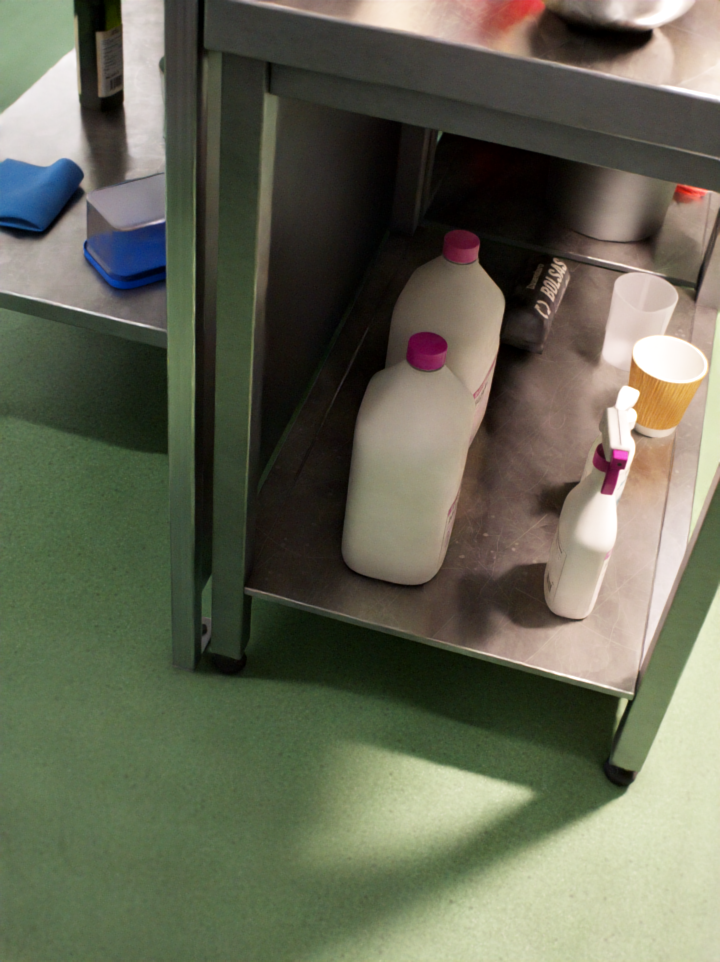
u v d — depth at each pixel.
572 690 1.660
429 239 2.091
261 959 1.359
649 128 0.995
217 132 1.172
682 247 2.164
